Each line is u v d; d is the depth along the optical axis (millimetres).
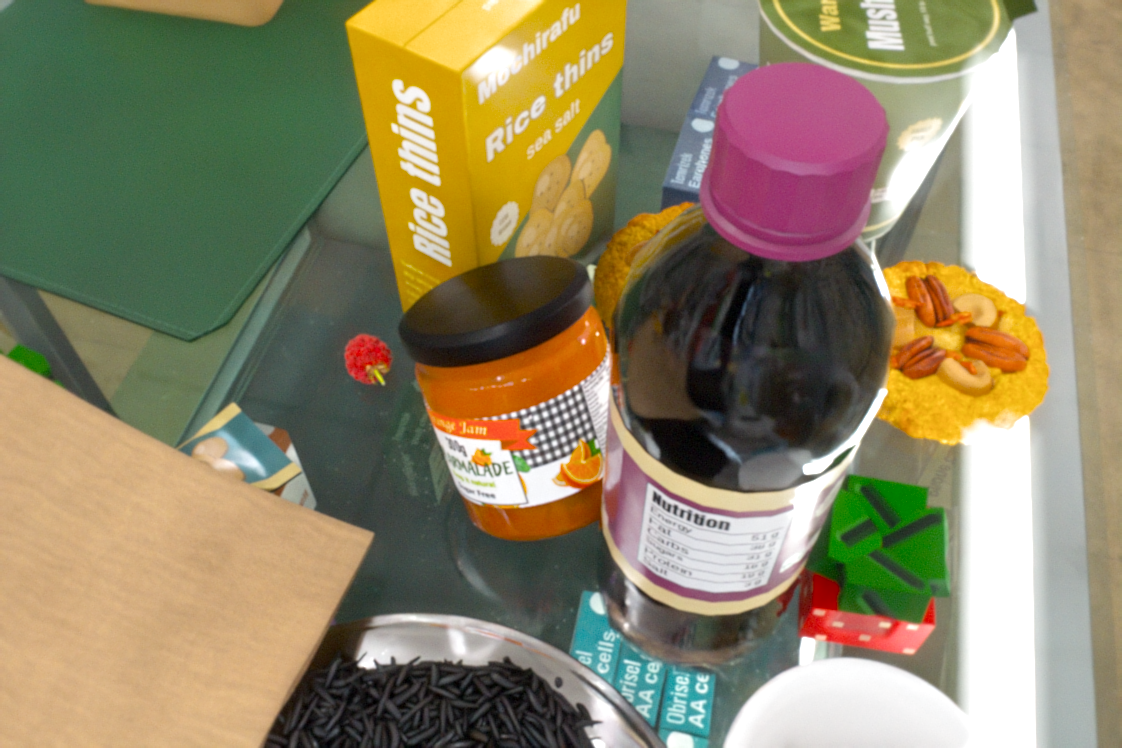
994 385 387
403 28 300
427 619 342
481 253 351
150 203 465
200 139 492
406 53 295
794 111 176
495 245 357
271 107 506
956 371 385
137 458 335
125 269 441
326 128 496
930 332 402
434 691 304
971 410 380
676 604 279
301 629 314
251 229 455
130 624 304
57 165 482
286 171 478
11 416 320
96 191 470
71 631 298
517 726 296
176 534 327
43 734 280
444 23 301
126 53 534
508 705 300
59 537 311
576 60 344
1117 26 2063
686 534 246
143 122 500
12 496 310
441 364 306
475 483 329
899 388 387
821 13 380
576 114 363
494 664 321
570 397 313
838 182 171
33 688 285
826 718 293
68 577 306
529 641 338
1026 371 390
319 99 510
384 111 322
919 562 298
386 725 295
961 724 265
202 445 372
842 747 304
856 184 174
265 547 333
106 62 530
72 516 316
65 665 292
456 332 303
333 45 537
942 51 366
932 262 427
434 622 342
